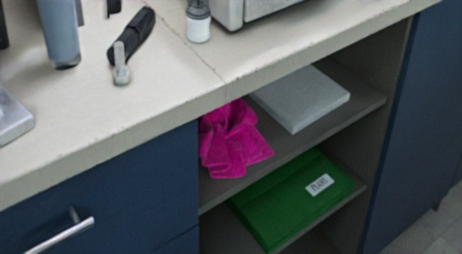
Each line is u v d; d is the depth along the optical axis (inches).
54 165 25.52
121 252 32.33
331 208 53.08
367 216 58.53
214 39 35.16
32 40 33.65
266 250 48.17
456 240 72.34
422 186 64.92
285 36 36.03
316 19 38.22
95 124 27.54
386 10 40.06
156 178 31.48
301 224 50.19
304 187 53.34
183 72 31.84
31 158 25.30
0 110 26.46
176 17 37.23
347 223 61.34
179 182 33.10
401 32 46.55
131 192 30.57
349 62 53.34
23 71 30.91
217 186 39.52
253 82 33.00
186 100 29.71
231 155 41.31
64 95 29.33
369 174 55.54
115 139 27.39
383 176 55.21
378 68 50.13
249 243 49.04
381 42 48.89
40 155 25.49
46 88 29.74
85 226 27.00
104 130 27.20
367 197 56.89
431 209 76.57
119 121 27.84
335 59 54.84
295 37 35.99
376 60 50.06
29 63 31.60
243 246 48.73
